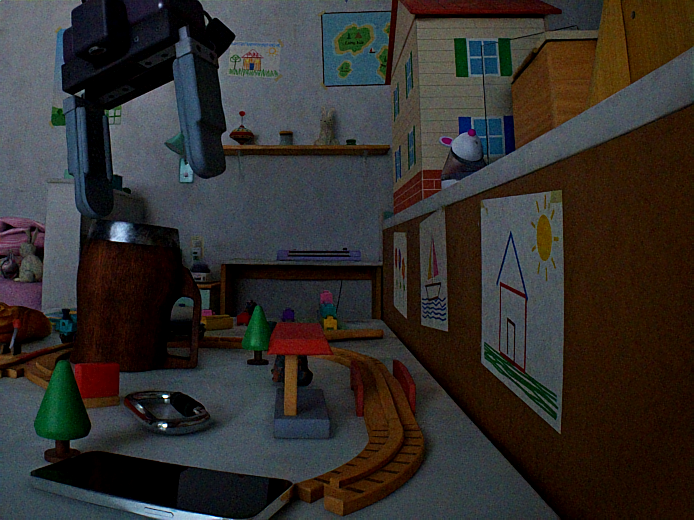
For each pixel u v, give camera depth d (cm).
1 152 376.6
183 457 41.8
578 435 32.0
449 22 115.4
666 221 24.5
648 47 41.6
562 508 32.9
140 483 33.7
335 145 335.2
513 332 46.0
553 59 58.8
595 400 30.3
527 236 43.6
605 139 31.0
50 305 255.3
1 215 368.1
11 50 390.4
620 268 28.7
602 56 44.8
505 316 48.3
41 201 367.5
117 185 326.0
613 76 44.4
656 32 40.3
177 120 369.6
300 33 373.3
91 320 72.9
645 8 41.8
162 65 44.5
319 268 338.9
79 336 74.7
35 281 265.1
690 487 20.2
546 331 38.7
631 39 44.2
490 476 36.8
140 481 34.1
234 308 343.6
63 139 374.2
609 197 30.4
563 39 59.2
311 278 338.2
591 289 32.1
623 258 28.5
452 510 31.8
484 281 55.5
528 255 43.3
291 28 374.5
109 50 41.1
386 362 81.8
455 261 68.6
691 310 22.0
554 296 37.7
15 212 367.6
